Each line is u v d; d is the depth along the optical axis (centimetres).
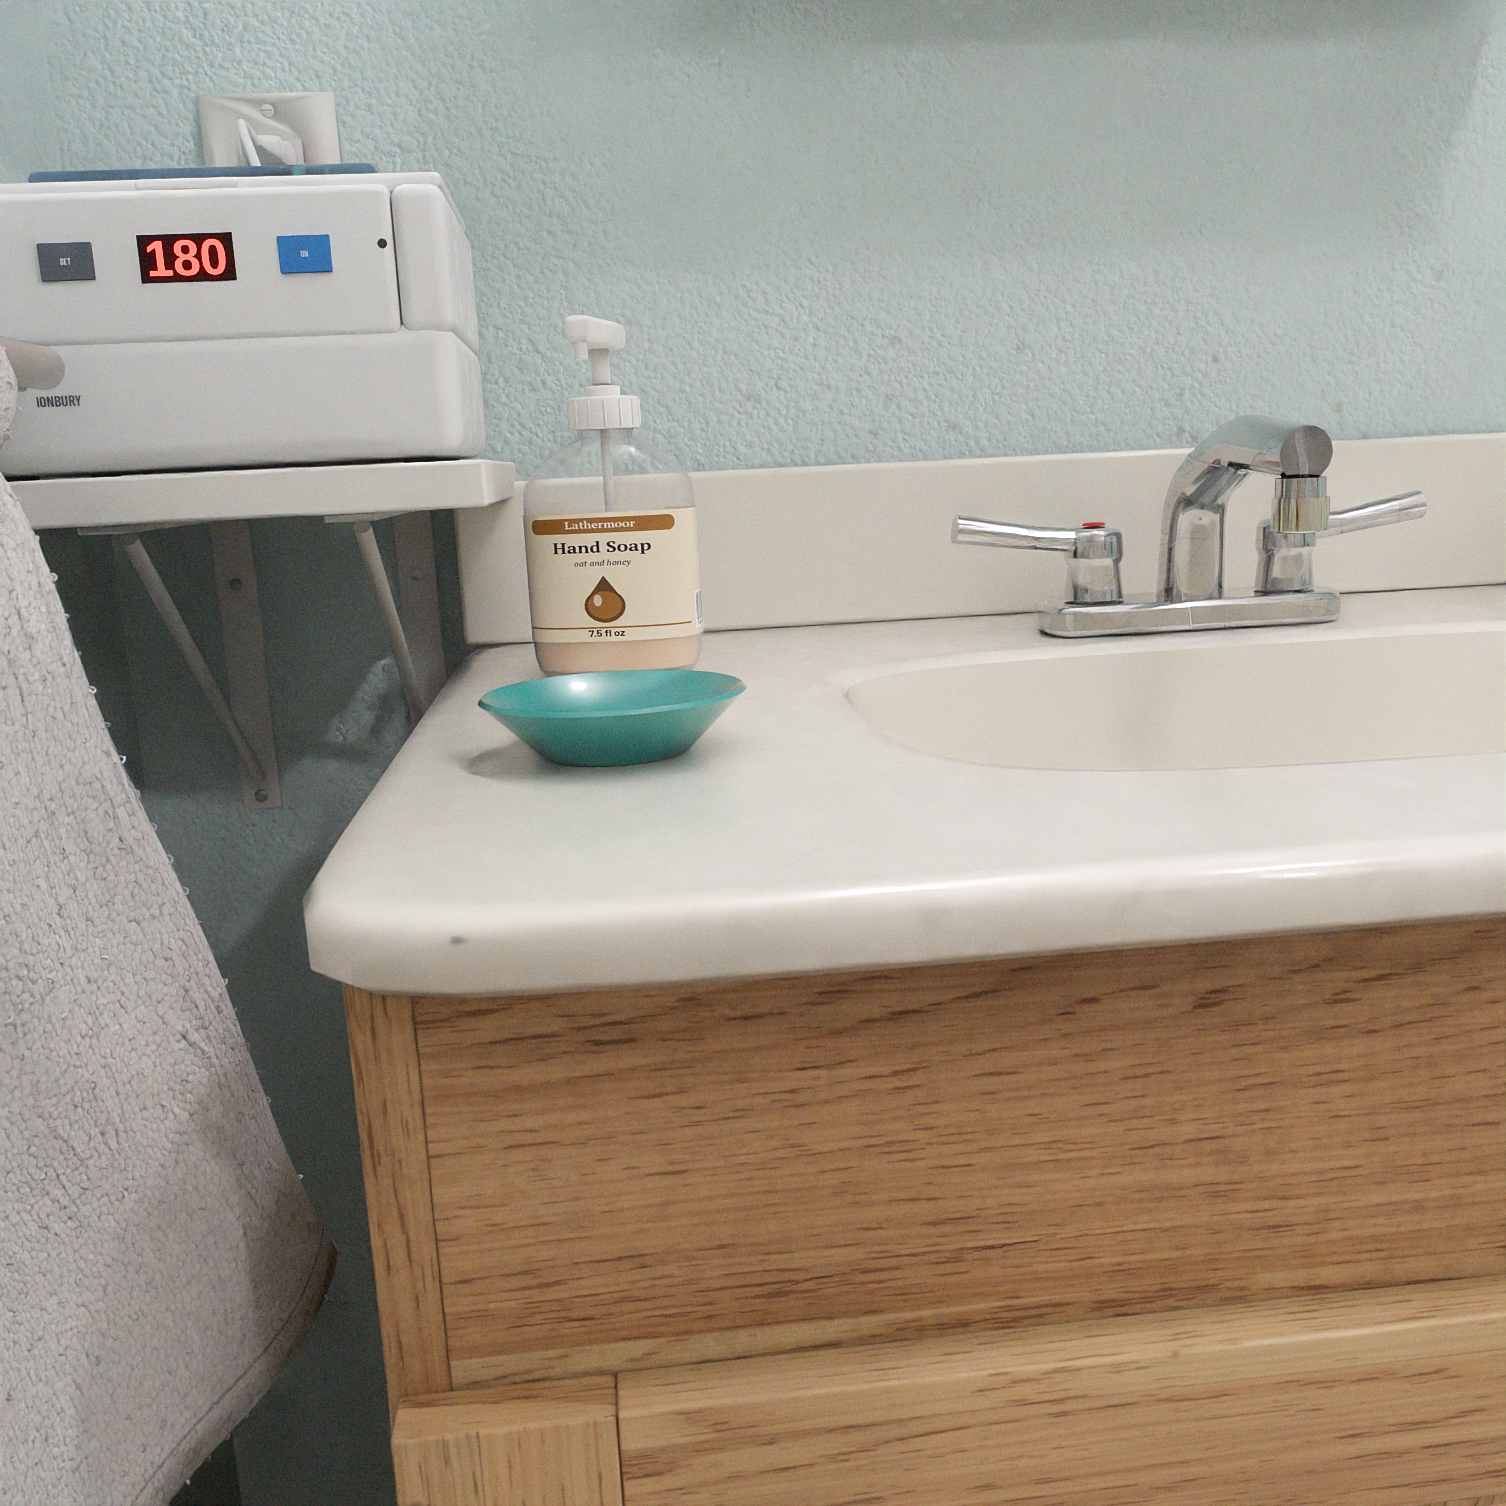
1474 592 82.4
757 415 81.9
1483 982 37.6
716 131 78.7
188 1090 41.6
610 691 51.4
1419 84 82.4
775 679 62.4
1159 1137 37.4
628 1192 36.1
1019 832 35.6
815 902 31.3
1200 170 82.0
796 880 32.4
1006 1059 36.5
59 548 71.5
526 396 80.3
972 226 81.2
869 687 63.8
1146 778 40.6
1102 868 32.2
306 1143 87.2
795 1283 37.1
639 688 51.4
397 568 80.9
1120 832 35.1
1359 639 69.2
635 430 81.3
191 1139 41.4
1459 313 85.2
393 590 81.5
